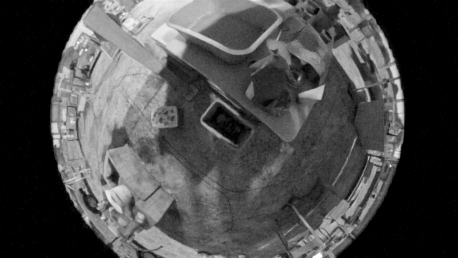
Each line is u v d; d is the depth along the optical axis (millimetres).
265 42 393
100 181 1030
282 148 1069
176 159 1067
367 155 1035
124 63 1117
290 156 1065
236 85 385
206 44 307
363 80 1100
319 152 1063
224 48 253
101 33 89
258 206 1041
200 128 1078
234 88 385
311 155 1062
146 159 1065
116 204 443
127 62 1116
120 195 493
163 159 1066
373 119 550
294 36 395
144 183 850
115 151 801
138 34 1138
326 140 1068
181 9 265
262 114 381
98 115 1089
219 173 1061
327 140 1067
